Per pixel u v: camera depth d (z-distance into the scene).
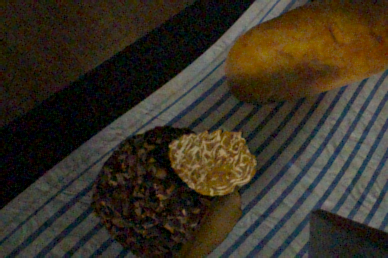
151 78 0.263
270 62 0.239
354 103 0.290
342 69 0.248
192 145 0.198
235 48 0.250
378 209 0.261
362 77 0.260
